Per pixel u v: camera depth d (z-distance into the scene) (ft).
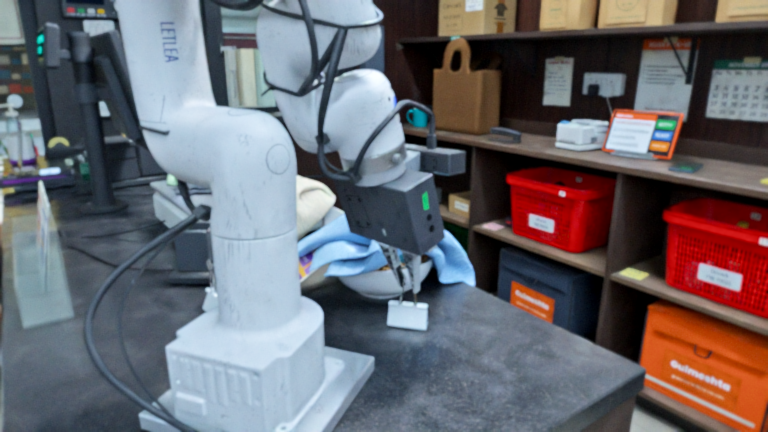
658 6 5.873
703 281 5.563
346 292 2.645
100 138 3.986
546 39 7.795
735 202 6.087
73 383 1.895
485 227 8.043
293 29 1.649
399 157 1.894
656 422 6.096
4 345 2.147
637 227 6.381
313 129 1.858
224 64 7.851
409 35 9.452
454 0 8.153
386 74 9.362
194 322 1.706
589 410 1.790
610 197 6.915
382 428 1.665
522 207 7.428
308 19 1.429
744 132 5.926
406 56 9.522
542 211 7.146
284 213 1.551
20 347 2.133
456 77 8.228
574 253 6.921
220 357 1.504
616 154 6.435
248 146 1.441
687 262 5.659
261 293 1.566
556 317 7.196
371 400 1.803
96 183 4.045
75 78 3.828
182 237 2.691
